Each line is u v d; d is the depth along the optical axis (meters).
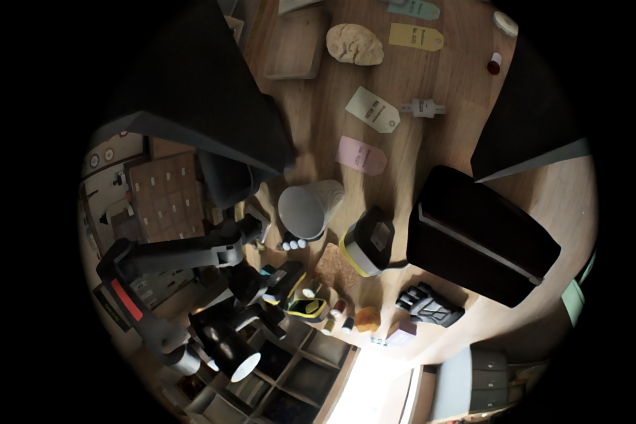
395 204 0.306
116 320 0.659
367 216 0.258
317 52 0.229
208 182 0.273
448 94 0.205
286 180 0.375
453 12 0.128
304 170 0.349
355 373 2.527
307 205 0.321
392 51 0.207
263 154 0.056
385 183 0.299
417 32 0.175
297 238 0.350
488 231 0.149
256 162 0.056
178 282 1.655
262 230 0.445
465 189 0.150
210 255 0.313
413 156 0.265
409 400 1.375
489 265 0.161
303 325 1.947
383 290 0.385
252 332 1.685
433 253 0.183
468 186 0.148
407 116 0.244
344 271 0.401
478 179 0.055
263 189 0.410
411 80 0.218
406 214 0.304
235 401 1.032
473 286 0.178
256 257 0.528
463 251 0.170
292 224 0.281
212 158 0.274
